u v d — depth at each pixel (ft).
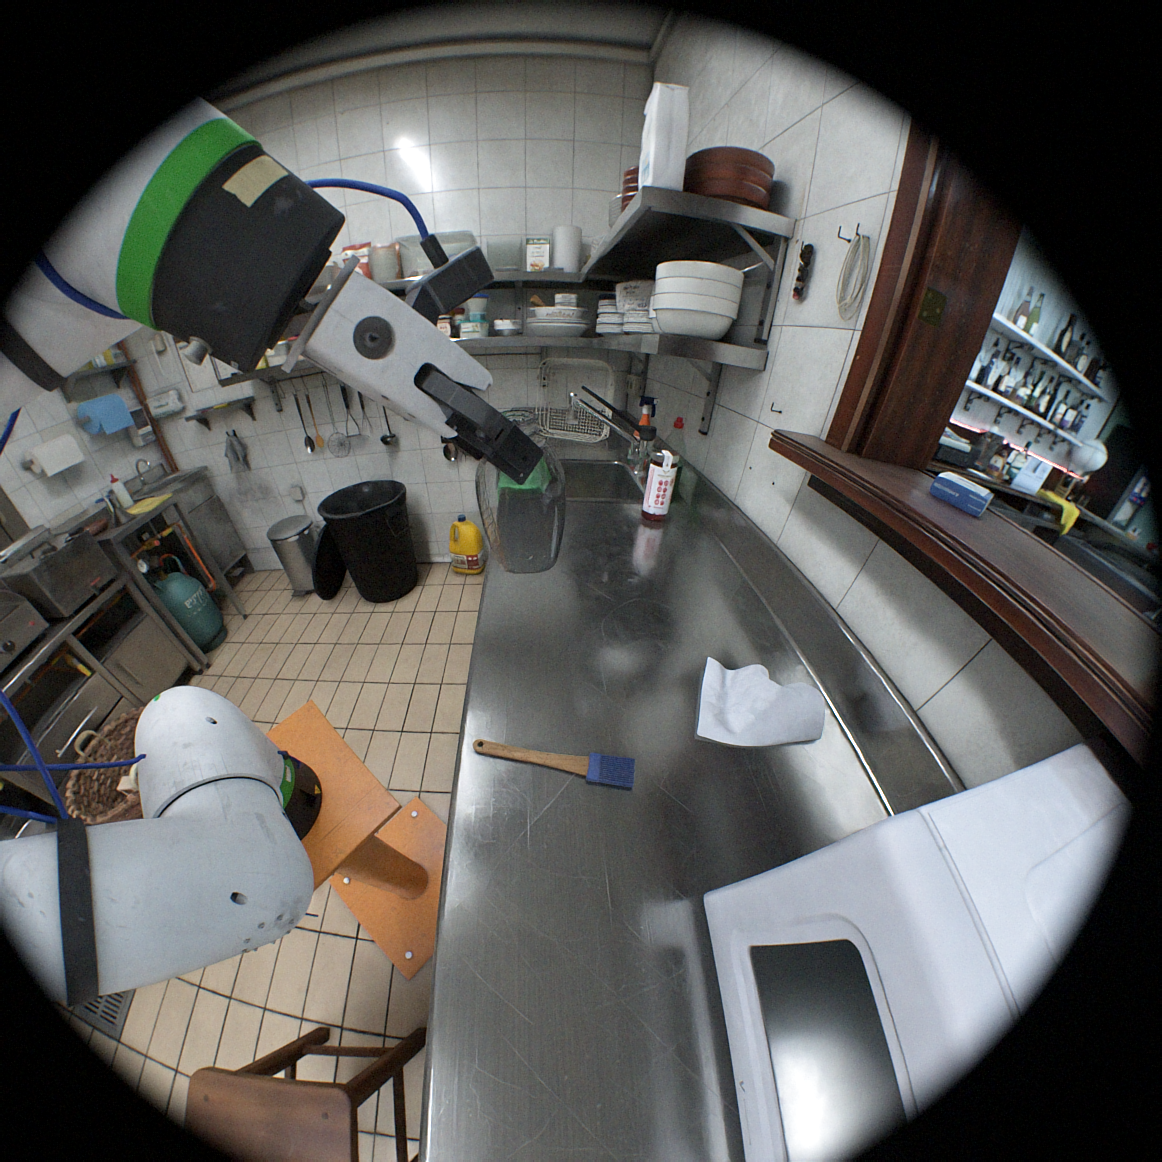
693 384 3.049
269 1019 1.937
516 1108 0.553
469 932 0.919
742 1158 0.406
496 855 1.111
